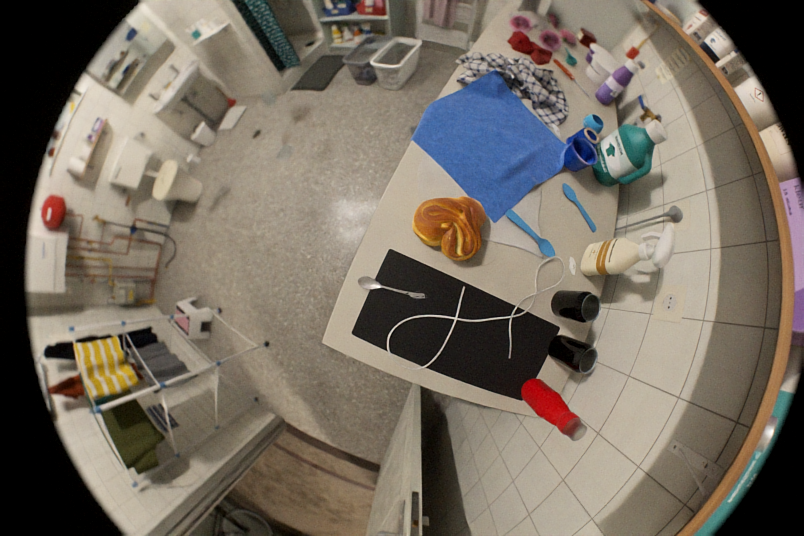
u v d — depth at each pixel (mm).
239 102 1425
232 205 1394
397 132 1403
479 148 483
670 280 288
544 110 488
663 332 273
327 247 1384
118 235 747
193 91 879
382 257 480
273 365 1364
